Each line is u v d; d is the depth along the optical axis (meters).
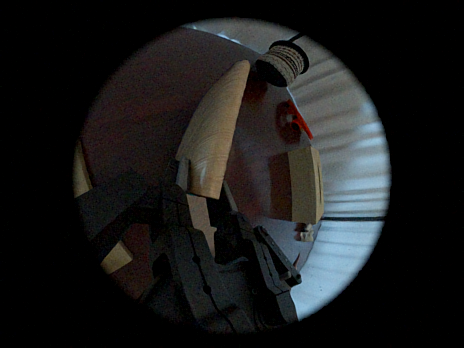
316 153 0.367
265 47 0.414
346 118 0.402
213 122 0.086
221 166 0.078
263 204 0.293
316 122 0.568
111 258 0.079
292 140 0.447
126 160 0.128
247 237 0.059
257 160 0.293
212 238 0.203
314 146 0.651
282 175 0.360
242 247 0.052
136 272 0.106
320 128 0.566
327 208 0.734
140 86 0.132
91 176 0.088
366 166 0.399
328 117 0.494
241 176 0.257
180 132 0.185
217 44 0.258
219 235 0.073
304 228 0.457
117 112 0.112
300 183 0.363
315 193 0.315
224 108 0.087
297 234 0.425
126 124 0.126
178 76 0.179
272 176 0.325
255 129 0.303
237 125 0.265
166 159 0.169
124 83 0.110
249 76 0.332
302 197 0.357
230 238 0.071
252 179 0.276
